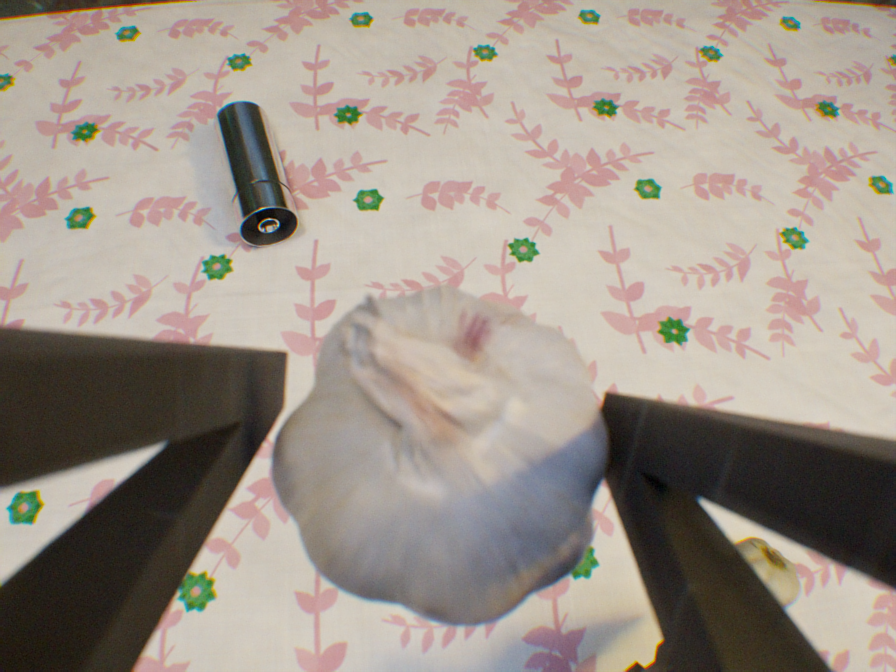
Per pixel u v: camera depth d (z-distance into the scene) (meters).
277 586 0.400
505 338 0.091
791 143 0.614
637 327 0.504
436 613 0.086
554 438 0.085
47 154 0.560
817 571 0.419
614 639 0.395
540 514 0.084
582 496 0.091
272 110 0.596
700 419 0.076
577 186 0.570
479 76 0.632
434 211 0.548
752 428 0.066
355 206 0.546
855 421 0.475
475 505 0.080
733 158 0.599
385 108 0.604
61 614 0.060
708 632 0.069
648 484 0.090
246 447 0.093
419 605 0.085
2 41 0.634
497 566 0.082
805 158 0.606
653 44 0.673
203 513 0.080
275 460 0.094
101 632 0.060
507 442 0.082
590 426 0.090
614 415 0.102
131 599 0.064
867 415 0.477
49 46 0.631
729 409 0.475
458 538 0.080
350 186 0.556
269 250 0.521
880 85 0.671
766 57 0.677
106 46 0.633
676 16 0.701
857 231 0.566
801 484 0.057
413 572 0.083
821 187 0.589
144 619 0.067
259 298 0.499
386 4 0.681
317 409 0.091
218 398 0.080
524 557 0.084
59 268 0.503
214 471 0.082
